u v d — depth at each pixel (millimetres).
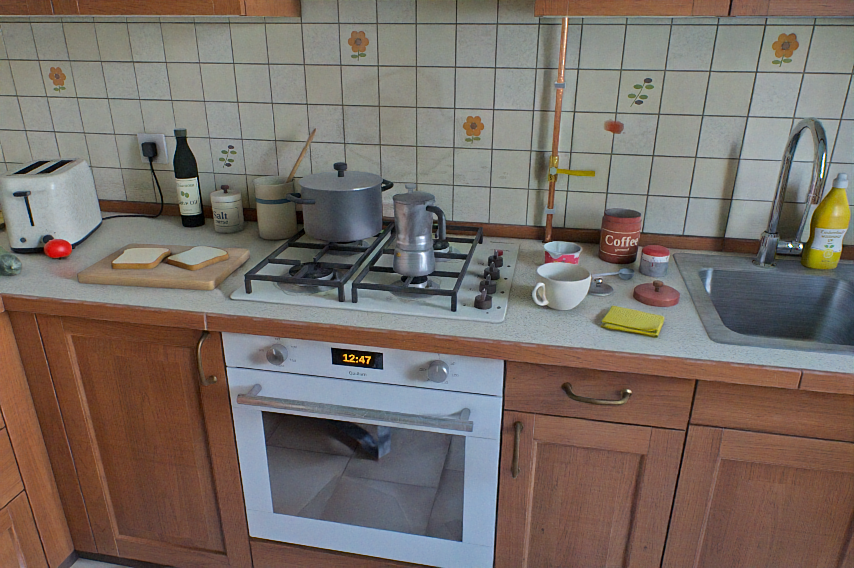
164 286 1387
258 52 1669
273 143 1757
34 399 1520
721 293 1521
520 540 1388
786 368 1076
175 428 1466
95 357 1432
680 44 1466
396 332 1198
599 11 1187
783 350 1135
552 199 1623
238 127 1760
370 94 1652
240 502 1514
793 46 1422
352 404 1338
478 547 1419
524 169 1647
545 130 1599
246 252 1545
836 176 1506
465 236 1731
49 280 1431
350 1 1575
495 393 1258
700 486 1246
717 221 1600
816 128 1265
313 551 1528
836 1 1108
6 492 1467
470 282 1408
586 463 1281
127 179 1893
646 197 1613
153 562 1661
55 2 1392
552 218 1648
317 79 1665
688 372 1109
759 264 1512
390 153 1702
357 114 1679
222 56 1693
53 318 1412
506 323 1234
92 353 1430
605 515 1319
